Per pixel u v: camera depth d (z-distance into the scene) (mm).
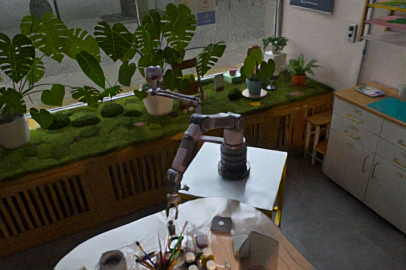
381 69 2696
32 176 2276
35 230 2471
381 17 2576
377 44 2669
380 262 2272
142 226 1628
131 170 2781
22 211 2361
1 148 2507
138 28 2642
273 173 2036
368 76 2827
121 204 2712
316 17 3185
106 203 2644
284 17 3605
